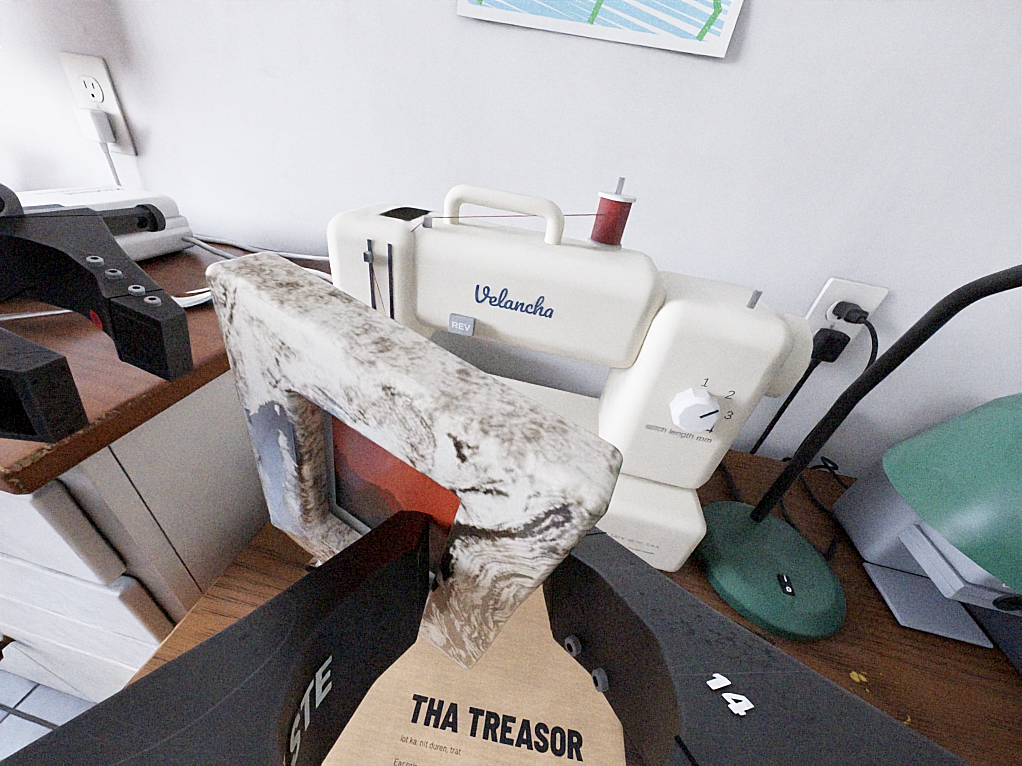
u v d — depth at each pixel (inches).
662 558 14.29
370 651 3.10
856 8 13.19
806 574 14.85
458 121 17.43
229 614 11.74
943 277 17.01
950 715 12.19
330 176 19.87
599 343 11.97
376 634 3.16
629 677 2.75
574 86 15.93
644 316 11.28
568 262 11.17
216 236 23.11
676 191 17.26
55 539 10.71
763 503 16.34
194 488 13.36
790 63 14.28
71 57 18.92
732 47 14.36
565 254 11.39
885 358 12.00
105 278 4.74
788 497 19.72
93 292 4.93
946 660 13.70
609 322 11.53
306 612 2.62
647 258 12.62
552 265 11.17
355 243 11.53
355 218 11.54
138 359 4.91
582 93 16.01
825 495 20.25
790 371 11.75
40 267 5.00
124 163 21.68
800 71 14.35
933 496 7.70
